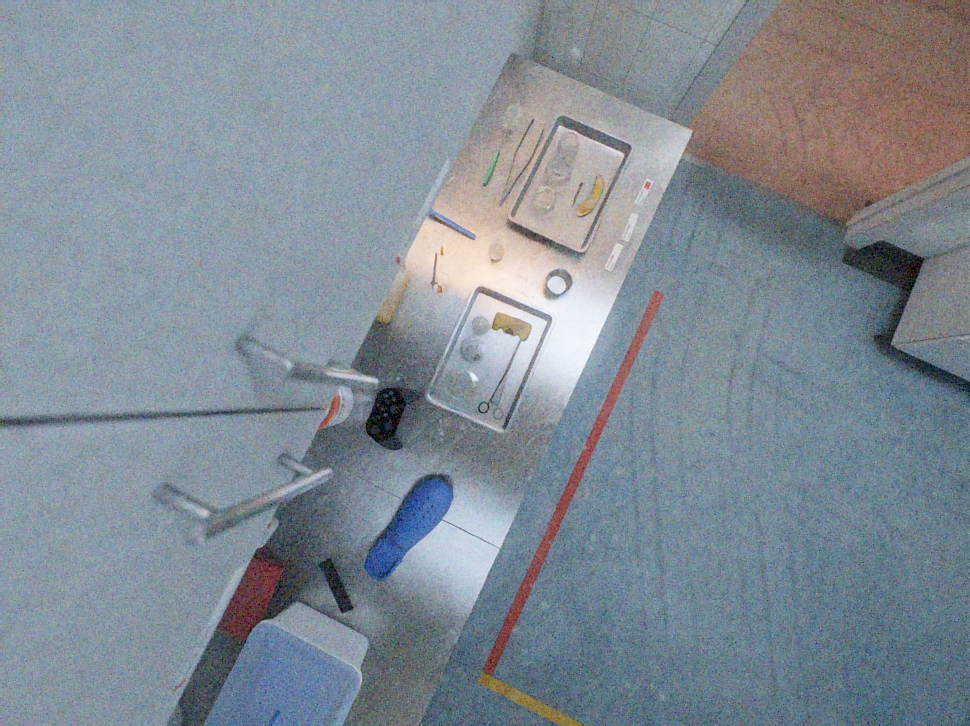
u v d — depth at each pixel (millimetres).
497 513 936
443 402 951
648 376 1858
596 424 1840
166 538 241
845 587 1764
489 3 327
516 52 1475
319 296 282
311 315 284
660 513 1801
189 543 194
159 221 147
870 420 1828
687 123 1677
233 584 372
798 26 2008
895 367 1849
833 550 1778
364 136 246
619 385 1855
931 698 1719
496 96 1031
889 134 1951
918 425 1824
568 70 1712
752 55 1997
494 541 930
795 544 1783
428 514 868
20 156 104
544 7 1504
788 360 1857
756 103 1974
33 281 119
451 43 297
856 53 1992
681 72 1500
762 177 1939
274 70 164
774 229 1913
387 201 315
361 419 959
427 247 996
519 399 927
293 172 202
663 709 1727
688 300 1888
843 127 1957
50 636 189
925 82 1974
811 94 1975
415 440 953
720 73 1427
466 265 991
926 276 1743
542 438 950
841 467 1811
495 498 939
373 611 919
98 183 124
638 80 1609
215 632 919
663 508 1803
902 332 1730
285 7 156
